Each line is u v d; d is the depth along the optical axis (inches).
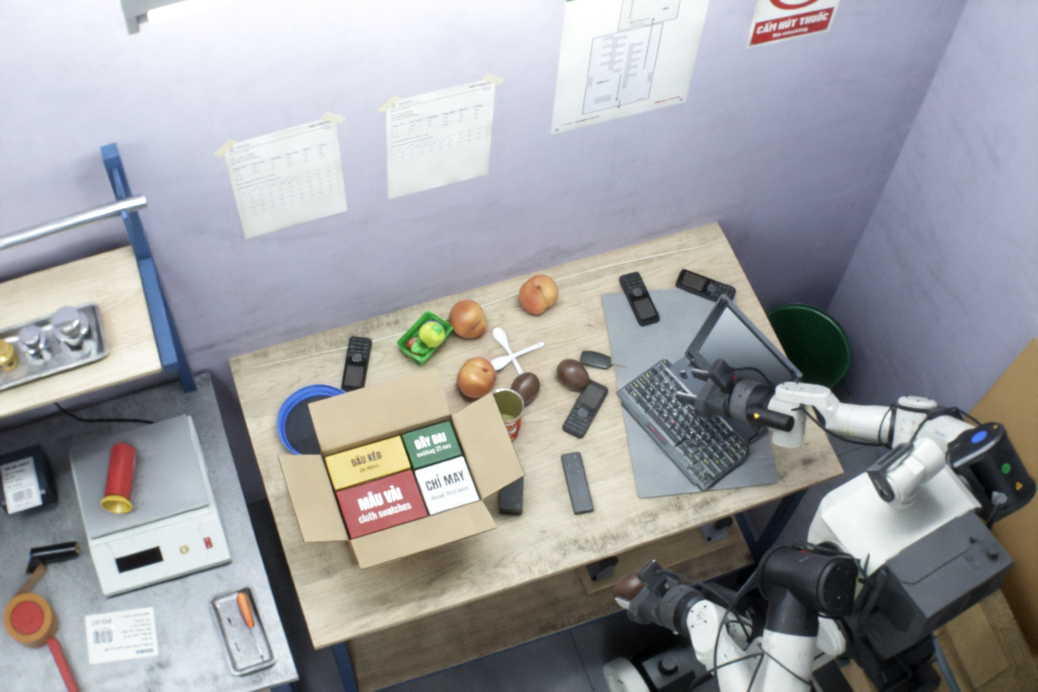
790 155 118.32
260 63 83.99
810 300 147.34
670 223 121.24
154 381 112.47
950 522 83.81
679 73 101.48
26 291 91.00
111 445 104.35
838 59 107.47
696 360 114.25
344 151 95.23
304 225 101.23
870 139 120.92
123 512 101.23
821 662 108.86
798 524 142.85
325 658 132.27
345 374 113.00
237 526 105.93
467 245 112.18
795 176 121.95
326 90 88.74
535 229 113.86
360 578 104.42
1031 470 114.05
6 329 88.23
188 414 110.72
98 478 102.81
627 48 96.50
